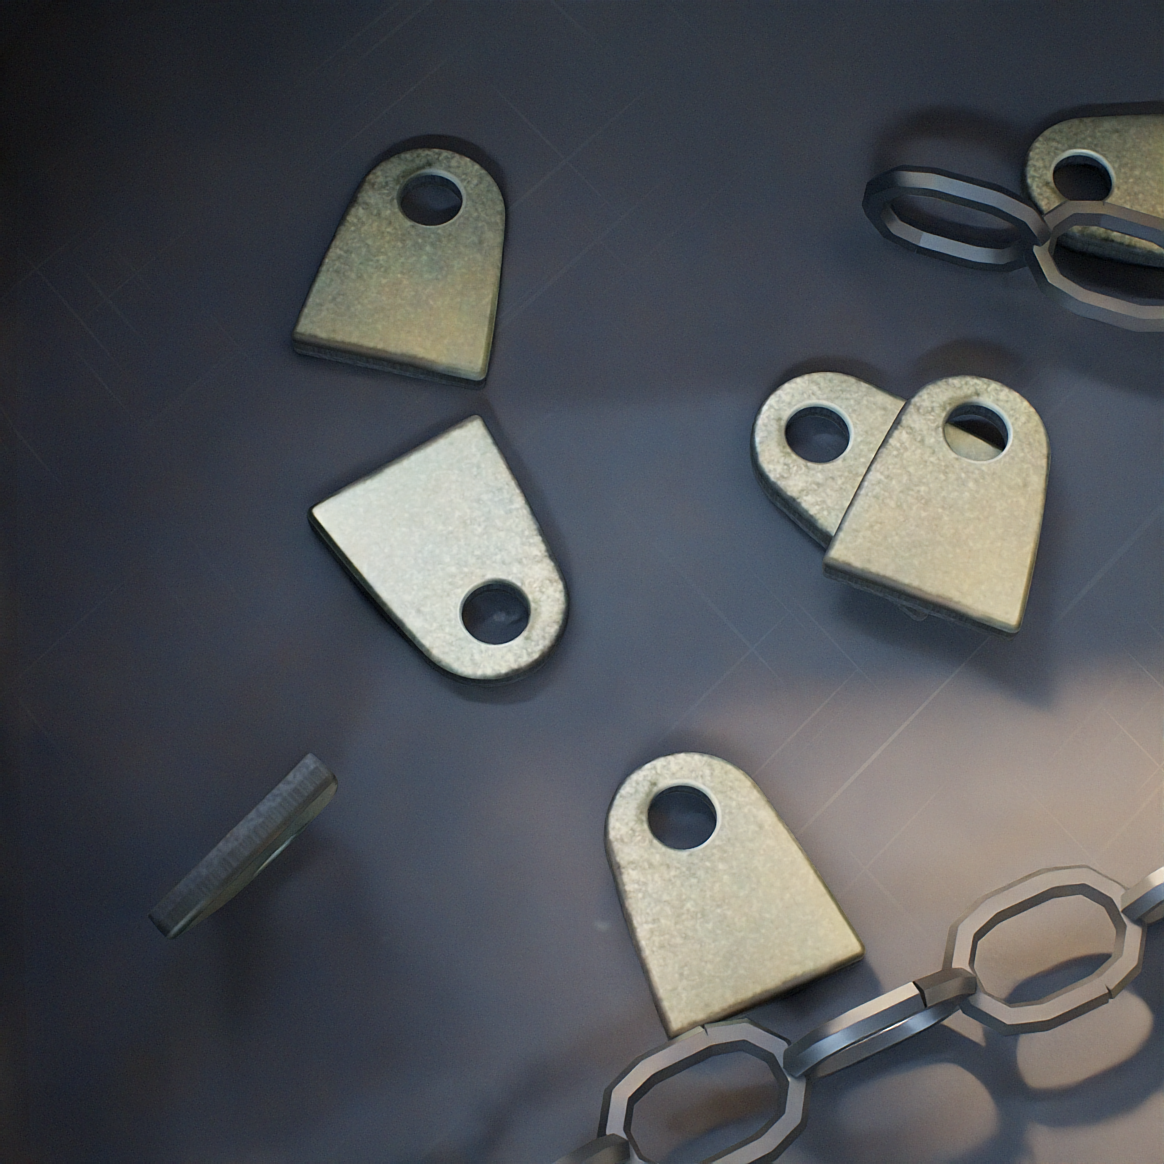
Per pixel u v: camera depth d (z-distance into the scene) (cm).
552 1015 50.6
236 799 52.1
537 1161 49.5
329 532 53.6
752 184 57.8
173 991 50.5
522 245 57.0
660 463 55.2
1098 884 50.3
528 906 51.5
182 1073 49.9
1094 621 54.1
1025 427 54.4
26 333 55.8
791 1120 48.4
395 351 55.2
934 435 54.2
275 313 56.2
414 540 53.6
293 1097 49.8
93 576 53.8
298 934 51.1
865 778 52.7
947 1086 50.3
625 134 58.2
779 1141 48.2
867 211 56.3
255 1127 49.6
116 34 58.8
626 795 51.7
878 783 52.7
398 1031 50.4
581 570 54.2
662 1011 50.1
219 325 56.0
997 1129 50.1
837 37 59.4
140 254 56.6
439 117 58.2
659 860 51.2
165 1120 49.6
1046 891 50.2
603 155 58.0
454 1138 49.7
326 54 58.7
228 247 56.8
